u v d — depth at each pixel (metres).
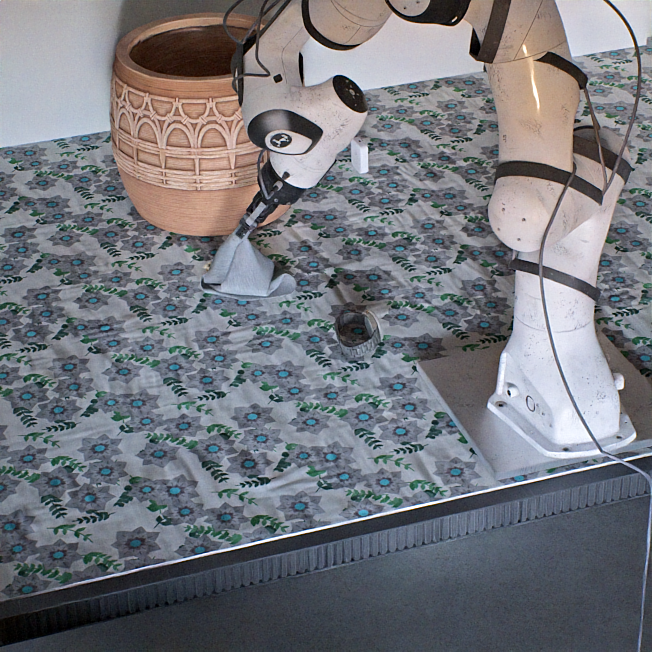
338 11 2.284
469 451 2.356
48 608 2.105
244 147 2.799
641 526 3.110
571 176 2.184
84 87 3.219
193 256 2.847
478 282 2.750
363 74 3.394
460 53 3.441
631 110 3.297
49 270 2.819
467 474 2.311
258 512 2.251
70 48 3.172
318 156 2.536
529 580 2.989
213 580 2.173
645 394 2.441
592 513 3.146
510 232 2.190
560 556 3.043
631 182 3.037
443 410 2.442
